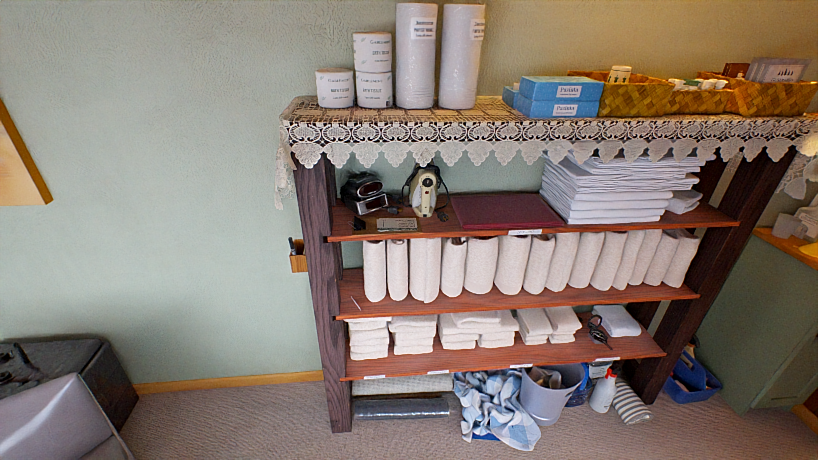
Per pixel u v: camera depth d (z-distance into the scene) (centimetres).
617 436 171.5
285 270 158.4
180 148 128.0
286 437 167.7
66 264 145.8
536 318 167.1
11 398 102.4
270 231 148.1
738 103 115.7
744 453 166.1
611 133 108.1
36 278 147.5
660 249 145.6
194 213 140.7
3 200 126.6
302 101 117.5
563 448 166.2
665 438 171.2
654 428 175.3
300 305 169.0
